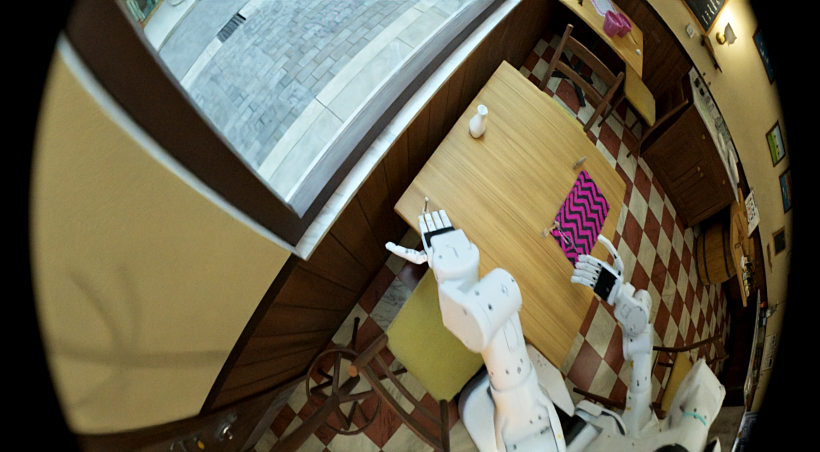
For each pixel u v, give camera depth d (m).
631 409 0.429
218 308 0.400
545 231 0.815
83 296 0.088
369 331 1.471
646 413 0.393
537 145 0.921
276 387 0.962
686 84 1.049
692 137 1.077
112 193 0.125
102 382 0.113
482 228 0.847
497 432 0.387
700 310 1.347
